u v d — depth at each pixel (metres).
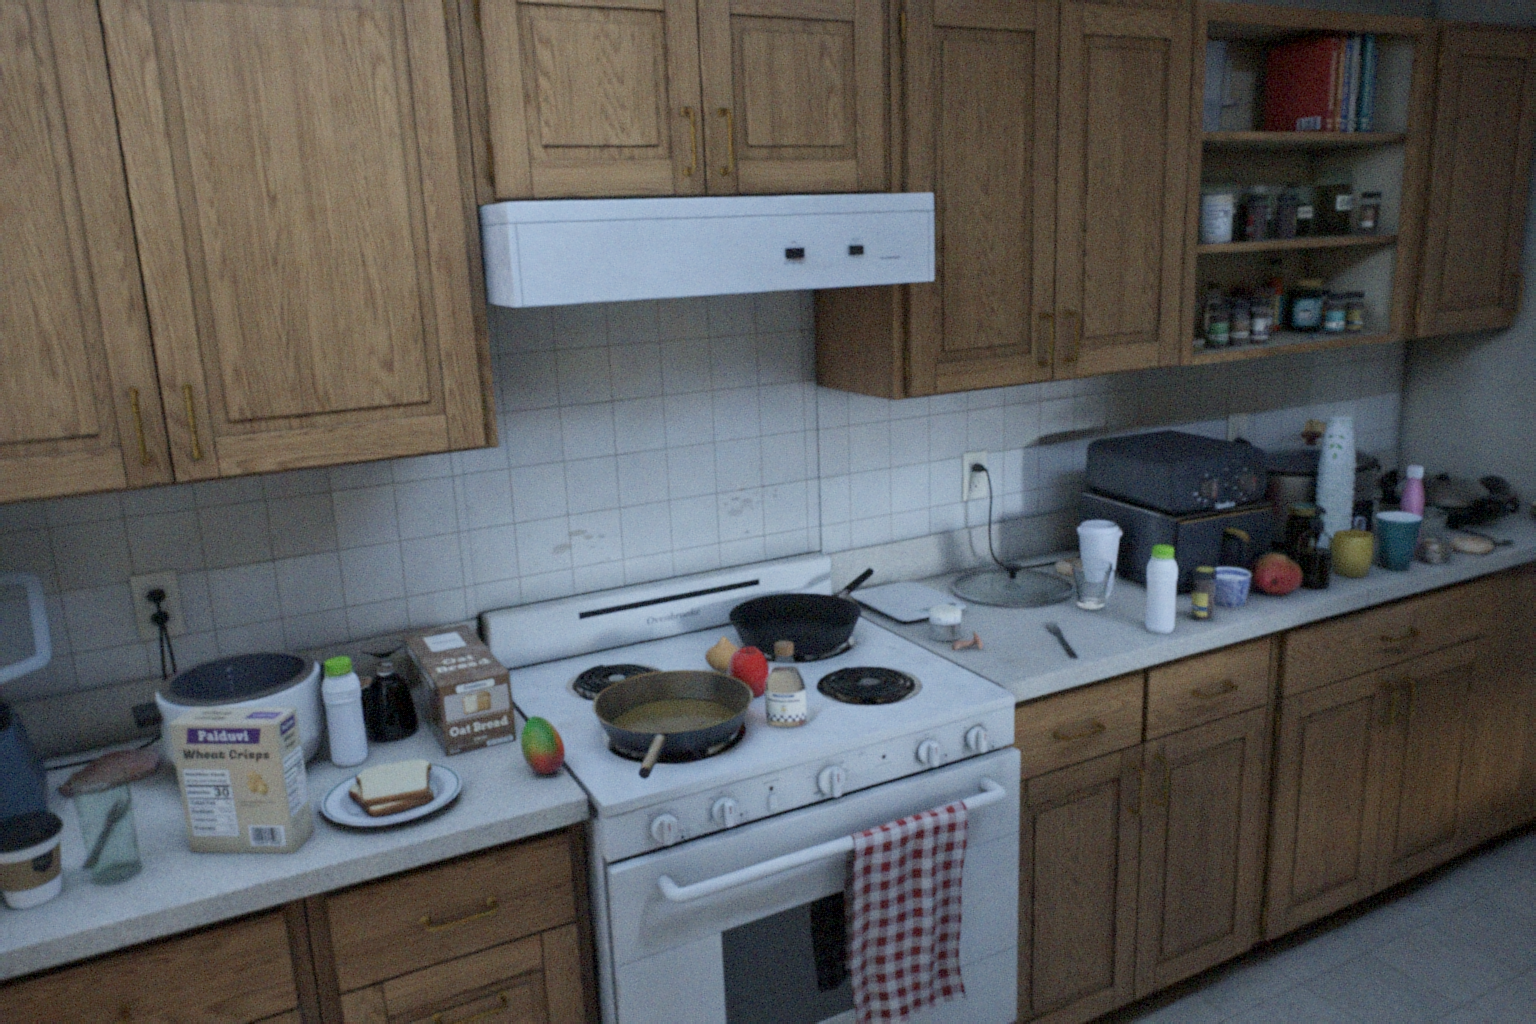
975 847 2.023
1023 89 2.219
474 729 1.872
